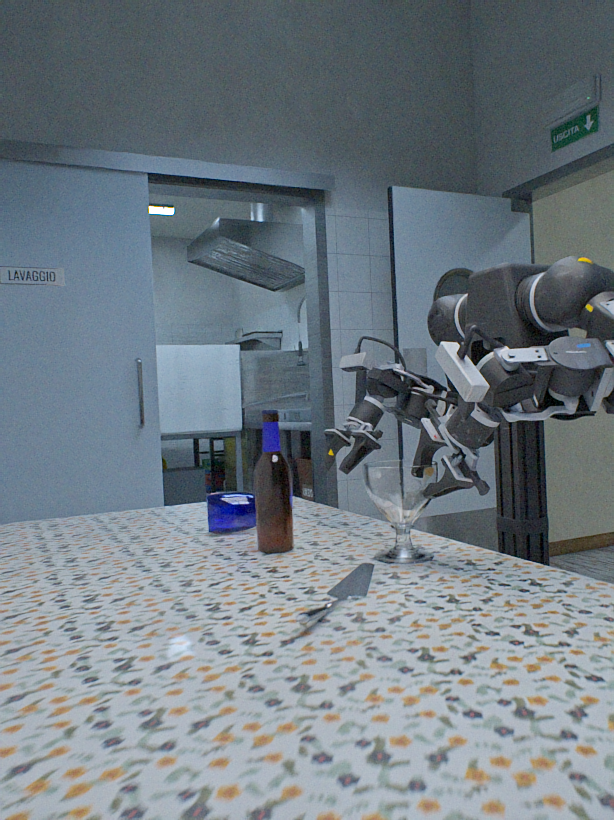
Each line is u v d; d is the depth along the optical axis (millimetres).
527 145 3539
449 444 893
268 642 666
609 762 425
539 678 554
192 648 659
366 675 575
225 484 6195
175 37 3179
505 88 3668
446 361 831
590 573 3722
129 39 3090
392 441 3669
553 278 1015
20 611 809
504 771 420
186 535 1240
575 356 823
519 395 850
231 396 5224
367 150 3609
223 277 8016
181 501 5422
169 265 7748
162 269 7714
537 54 3445
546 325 1065
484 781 410
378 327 3635
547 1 3367
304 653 632
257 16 3351
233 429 5241
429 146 3775
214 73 3258
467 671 574
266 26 3371
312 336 3573
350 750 454
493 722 483
